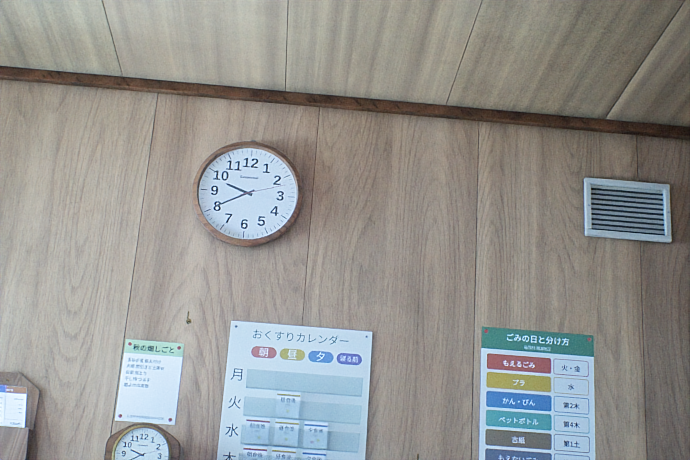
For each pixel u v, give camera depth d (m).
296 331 2.794
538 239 2.932
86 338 2.757
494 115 3.024
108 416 2.693
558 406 2.775
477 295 2.866
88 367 2.732
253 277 2.842
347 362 2.775
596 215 2.962
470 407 2.761
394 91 2.968
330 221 2.910
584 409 2.778
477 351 2.813
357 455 2.696
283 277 2.847
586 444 2.747
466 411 2.757
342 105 3.004
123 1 2.617
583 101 2.951
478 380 2.787
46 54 2.897
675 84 2.827
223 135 2.975
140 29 2.739
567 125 3.030
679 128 3.048
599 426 2.767
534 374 2.800
